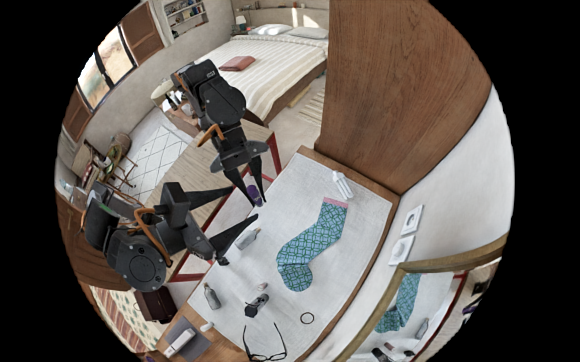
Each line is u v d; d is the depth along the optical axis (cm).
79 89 70.7
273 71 144.6
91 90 174.3
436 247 22.8
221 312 45.5
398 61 24.8
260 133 79.2
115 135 182.5
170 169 75.6
